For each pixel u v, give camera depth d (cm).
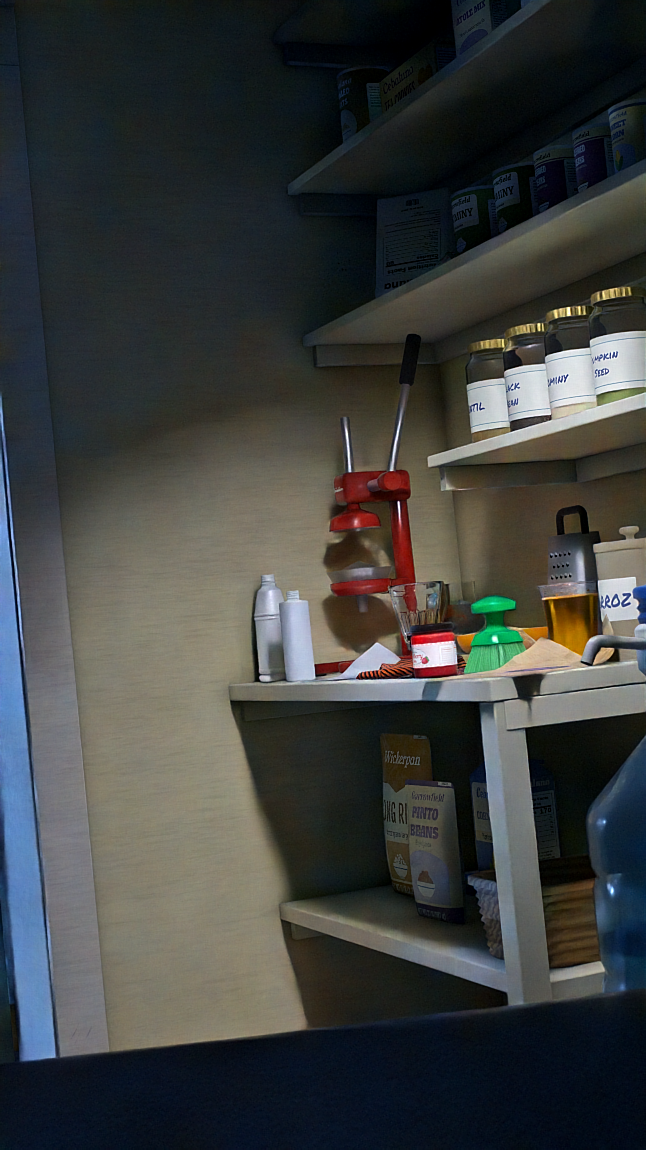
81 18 305.4
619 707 224.6
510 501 309.6
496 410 267.5
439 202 308.6
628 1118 87.9
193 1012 300.9
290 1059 91.9
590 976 225.0
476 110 277.6
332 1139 86.4
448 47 282.2
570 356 245.0
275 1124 87.4
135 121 308.3
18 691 294.7
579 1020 94.1
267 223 317.8
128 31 309.0
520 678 218.6
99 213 304.2
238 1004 304.5
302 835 312.0
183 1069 91.7
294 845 311.2
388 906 293.9
